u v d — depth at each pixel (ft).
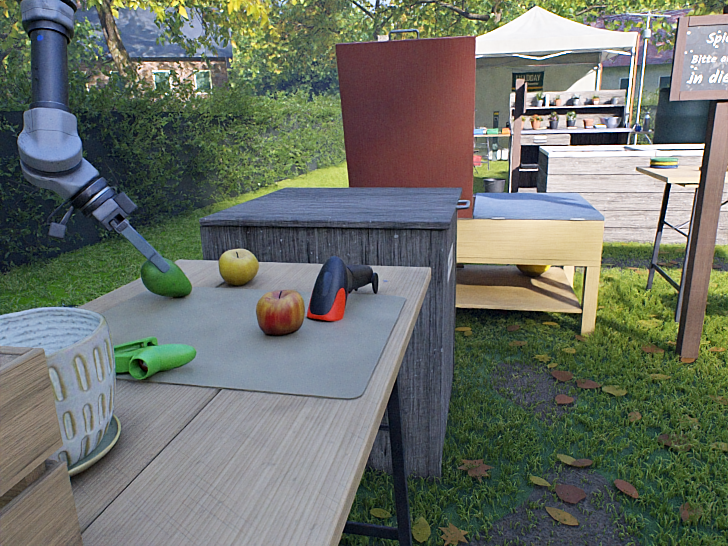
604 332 8.873
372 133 8.337
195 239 16.675
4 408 1.105
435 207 5.471
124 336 2.736
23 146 2.788
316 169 37.959
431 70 7.713
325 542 1.384
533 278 10.519
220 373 2.306
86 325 1.875
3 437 1.104
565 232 8.507
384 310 3.002
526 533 4.766
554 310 8.908
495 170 34.504
